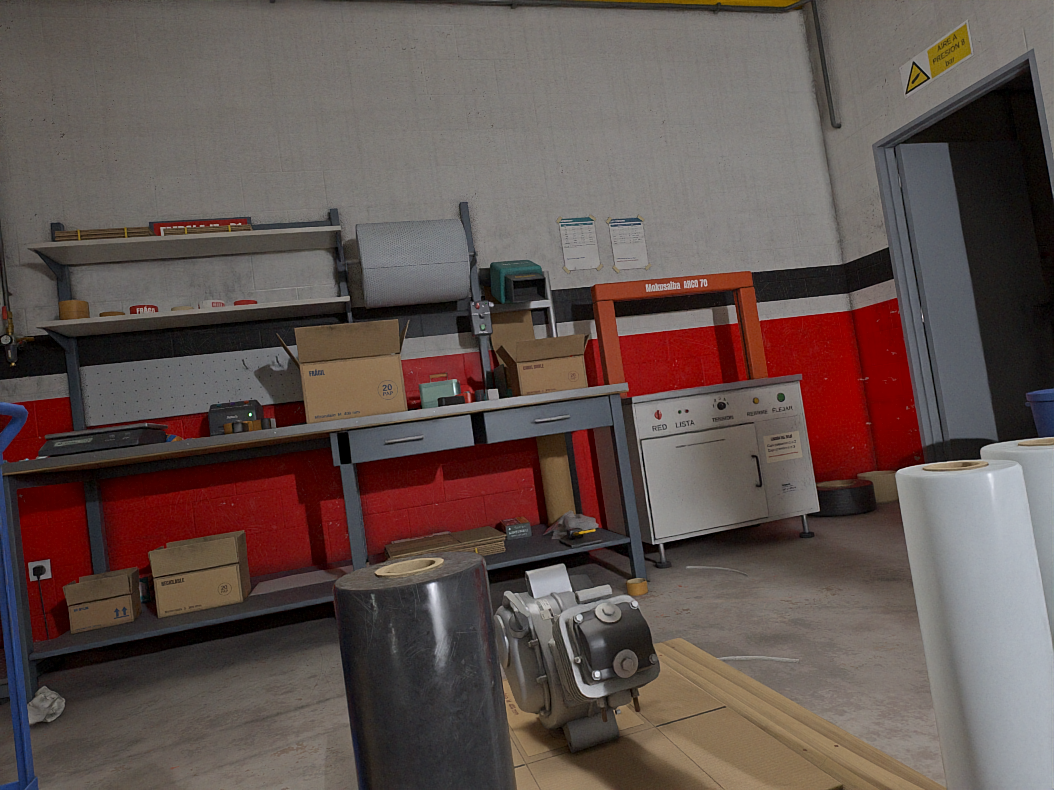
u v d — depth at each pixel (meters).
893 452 3.976
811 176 4.164
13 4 3.118
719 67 4.057
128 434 2.484
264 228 3.282
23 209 3.063
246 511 3.202
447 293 3.204
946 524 0.554
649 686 1.396
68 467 2.355
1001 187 3.964
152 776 1.643
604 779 1.065
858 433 4.105
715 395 3.123
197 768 1.652
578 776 1.085
